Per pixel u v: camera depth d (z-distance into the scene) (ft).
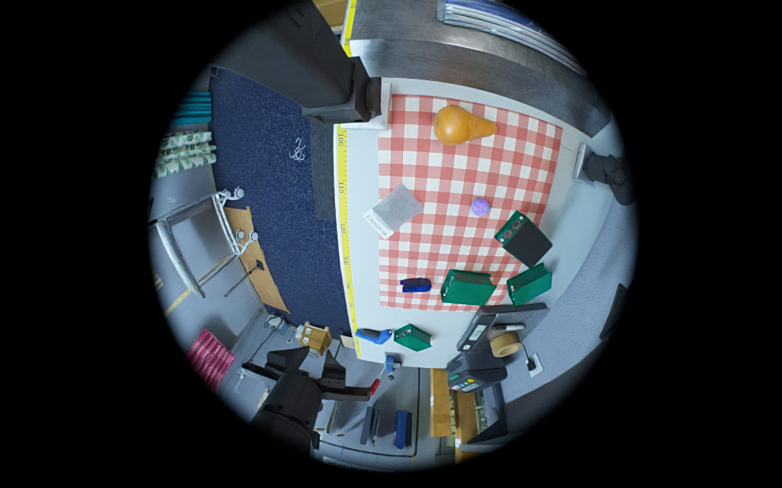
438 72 0.695
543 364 1.248
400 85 0.787
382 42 0.563
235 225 5.212
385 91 0.765
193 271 3.666
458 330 1.714
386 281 1.437
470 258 1.240
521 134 0.803
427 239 1.206
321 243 4.970
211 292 4.435
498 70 0.584
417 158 0.967
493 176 0.951
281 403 0.265
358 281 1.486
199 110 2.622
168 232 2.143
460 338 1.801
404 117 0.866
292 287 6.281
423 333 1.729
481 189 0.999
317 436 0.329
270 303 7.388
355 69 0.385
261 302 7.560
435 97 0.793
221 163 4.078
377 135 0.932
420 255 1.275
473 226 1.119
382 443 3.492
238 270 6.088
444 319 1.627
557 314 1.354
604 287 0.812
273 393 0.298
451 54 0.577
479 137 0.786
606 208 0.856
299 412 0.267
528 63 0.484
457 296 1.230
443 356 2.088
